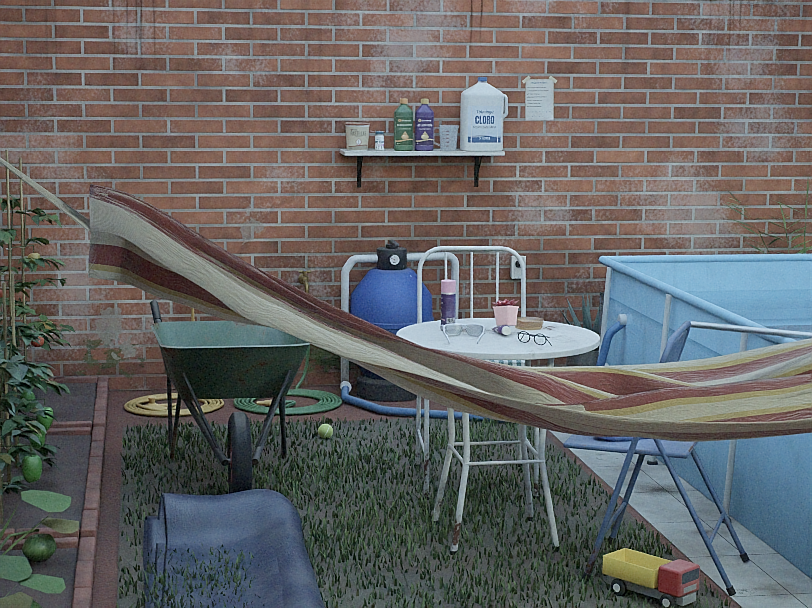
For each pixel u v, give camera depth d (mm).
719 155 8261
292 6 7776
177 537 5421
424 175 8018
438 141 8002
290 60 7816
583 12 8022
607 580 5131
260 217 7913
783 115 8284
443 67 7947
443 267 8109
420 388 2632
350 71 7873
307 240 7971
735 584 5110
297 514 5517
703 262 7594
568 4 8003
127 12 7650
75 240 7780
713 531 5130
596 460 6657
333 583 5044
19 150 7668
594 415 2527
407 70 7920
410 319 7678
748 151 8283
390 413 7434
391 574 5169
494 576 5159
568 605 4894
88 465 6197
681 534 5638
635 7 8062
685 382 2934
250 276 2630
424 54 7921
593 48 8060
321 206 7955
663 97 8161
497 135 7870
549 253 8191
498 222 8120
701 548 5480
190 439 6941
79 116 7690
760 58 8215
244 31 7757
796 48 8239
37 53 7611
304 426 7203
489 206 8099
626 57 8096
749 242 8364
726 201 8307
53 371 7863
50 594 4754
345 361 7835
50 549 5027
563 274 8221
